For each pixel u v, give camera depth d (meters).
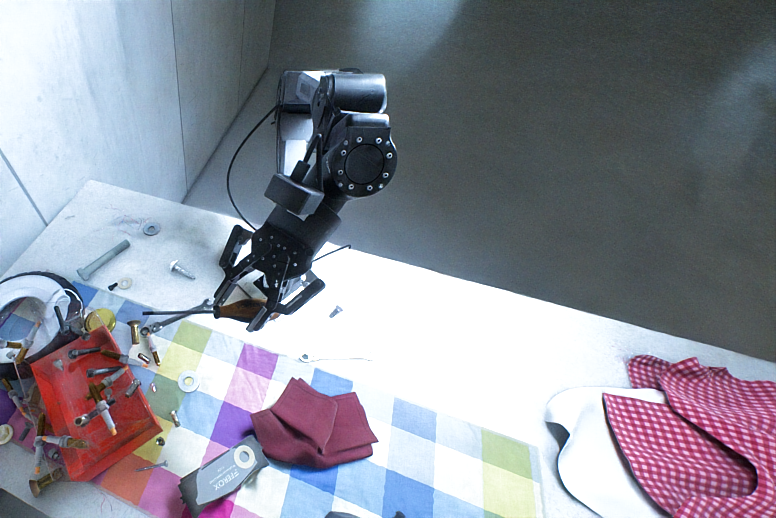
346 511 0.500
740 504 0.446
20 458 0.558
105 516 0.508
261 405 0.590
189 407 0.593
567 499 0.498
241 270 0.396
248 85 2.540
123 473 0.539
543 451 0.534
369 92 0.316
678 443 0.512
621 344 0.628
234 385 0.612
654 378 0.589
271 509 0.504
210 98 1.897
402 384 0.602
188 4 1.351
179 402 0.599
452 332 0.654
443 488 0.511
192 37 1.471
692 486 0.482
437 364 0.620
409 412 0.574
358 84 0.317
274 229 0.379
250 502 0.510
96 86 1.005
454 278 0.724
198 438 0.564
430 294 0.704
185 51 1.451
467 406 0.577
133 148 1.306
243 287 0.721
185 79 1.535
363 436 0.546
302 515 0.499
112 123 1.133
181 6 1.307
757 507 0.443
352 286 0.723
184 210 0.875
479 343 0.640
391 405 0.582
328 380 0.610
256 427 0.546
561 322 0.657
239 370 0.627
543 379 0.597
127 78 1.132
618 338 0.635
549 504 0.496
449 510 0.496
